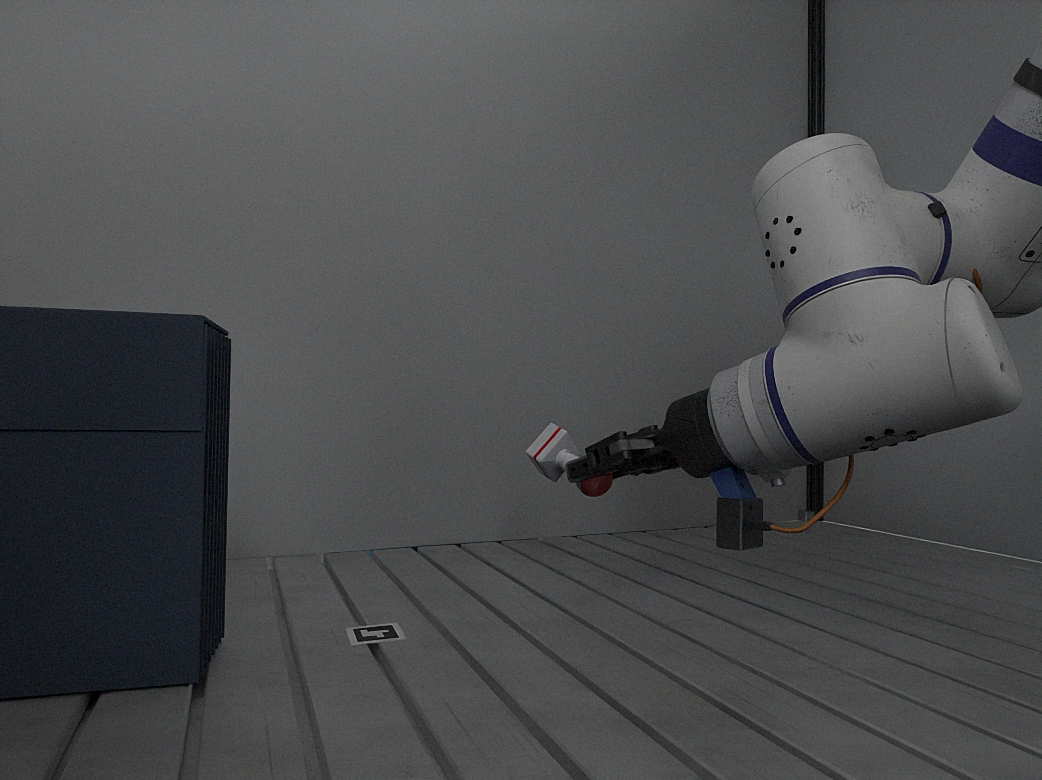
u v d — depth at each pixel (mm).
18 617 392
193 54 761
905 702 406
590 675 442
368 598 616
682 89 1038
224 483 490
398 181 854
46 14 705
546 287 937
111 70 728
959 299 421
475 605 599
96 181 721
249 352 780
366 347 834
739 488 547
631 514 987
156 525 411
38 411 396
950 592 666
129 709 383
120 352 407
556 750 352
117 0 731
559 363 943
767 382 500
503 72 916
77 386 401
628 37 999
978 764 334
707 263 1052
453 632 525
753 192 567
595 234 971
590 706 395
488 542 891
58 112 708
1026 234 504
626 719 379
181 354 416
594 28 976
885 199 501
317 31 817
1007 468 853
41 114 702
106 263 723
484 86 904
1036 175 481
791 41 1132
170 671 412
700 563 787
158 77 746
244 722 369
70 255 710
